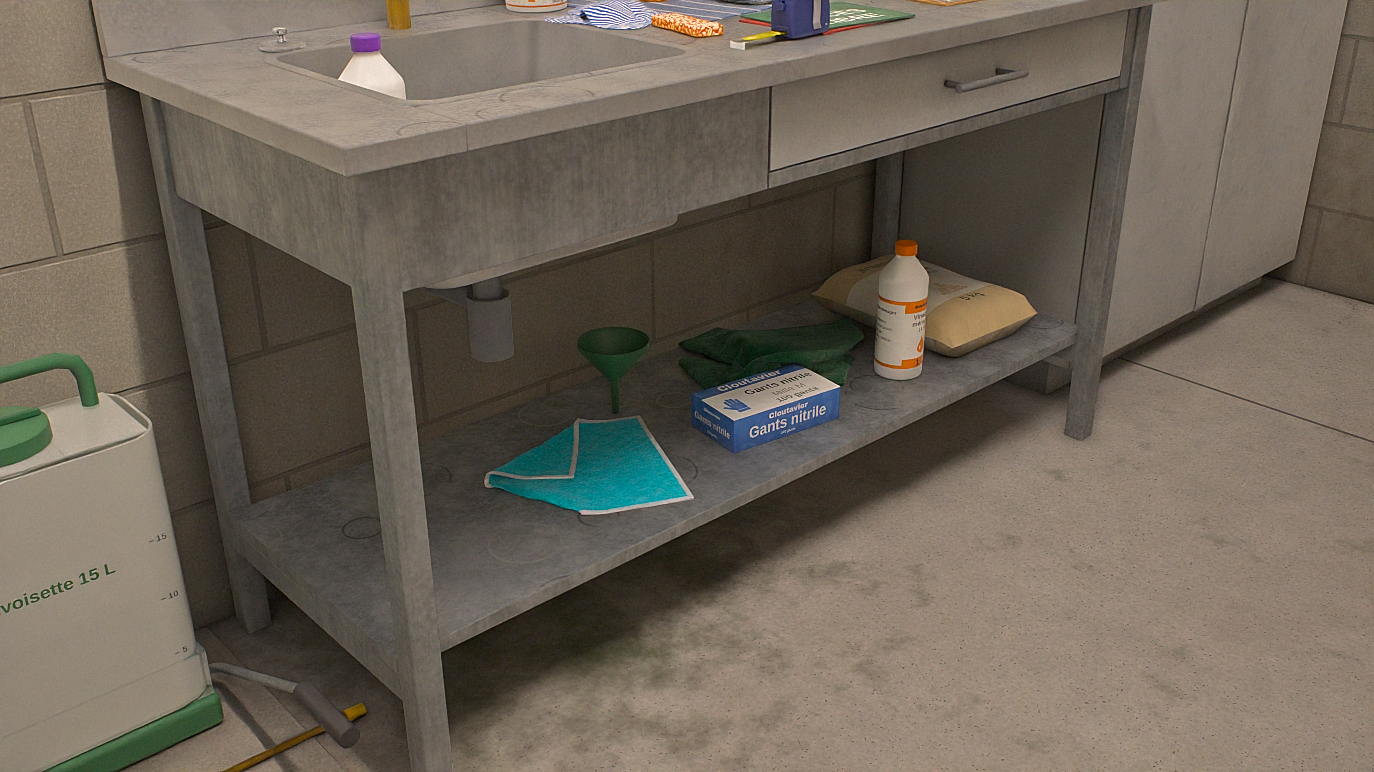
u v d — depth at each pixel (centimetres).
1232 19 264.8
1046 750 175.2
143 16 164.4
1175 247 279.7
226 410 185.1
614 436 211.0
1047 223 261.3
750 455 205.4
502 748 176.0
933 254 285.5
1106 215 237.2
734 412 205.8
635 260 239.1
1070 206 256.1
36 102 161.3
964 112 196.2
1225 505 233.6
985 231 273.2
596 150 149.8
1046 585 210.8
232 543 192.4
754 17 184.3
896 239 281.1
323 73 167.8
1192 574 213.5
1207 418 265.1
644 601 207.2
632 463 202.7
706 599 207.7
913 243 223.3
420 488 147.2
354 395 206.7
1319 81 303.5
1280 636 198.0
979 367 235.5
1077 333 249.5
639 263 240.1
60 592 158.1
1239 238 300.7
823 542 222.9
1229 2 261.6
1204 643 196.5
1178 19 249.9
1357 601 206.3
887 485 240.7
